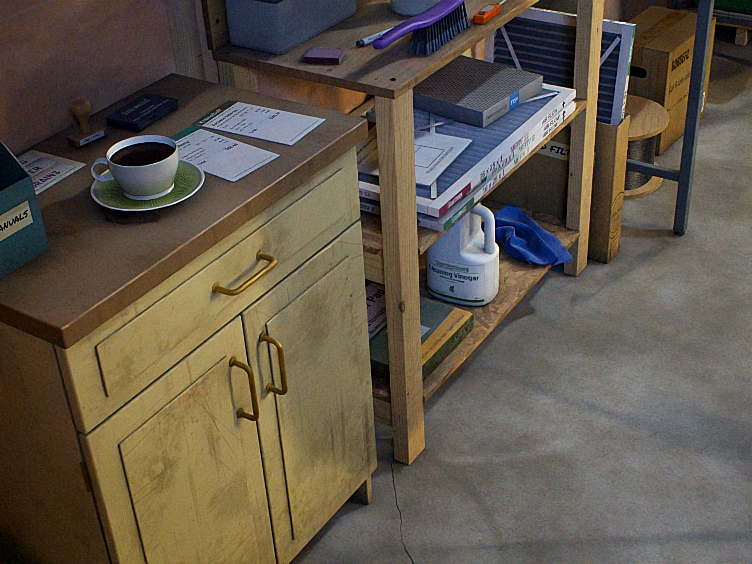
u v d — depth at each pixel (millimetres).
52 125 1779
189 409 1586
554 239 2761
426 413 2451
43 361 1384
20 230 1413
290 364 1783
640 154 3174
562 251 2709
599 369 2550
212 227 1495
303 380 1831
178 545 1655
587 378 2525
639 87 3345
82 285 1384
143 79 1933
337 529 2171
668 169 2955
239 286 1554
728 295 2772
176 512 1628
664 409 2422
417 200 2122
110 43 1846
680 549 2084
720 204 3152
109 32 1839
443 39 1992
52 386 1403
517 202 2985
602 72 2740
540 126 2399
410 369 2195
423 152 2282
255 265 1628
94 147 1715
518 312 2757
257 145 1692
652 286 2823
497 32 2868
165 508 1602
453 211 2156
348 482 2068
